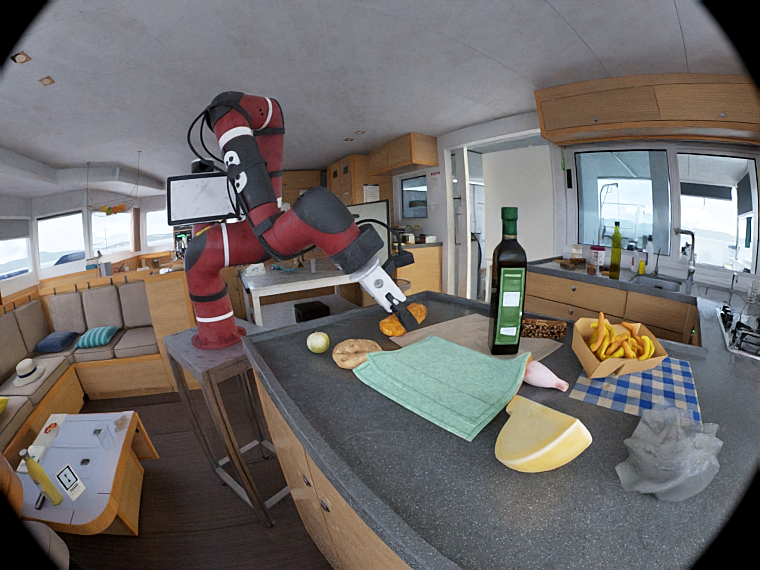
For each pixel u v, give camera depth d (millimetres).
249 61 1047
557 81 1157
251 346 565
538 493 197
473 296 3513
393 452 295
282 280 2373
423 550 151
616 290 985
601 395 324
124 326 1925
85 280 1654
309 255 3956
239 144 563
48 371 946
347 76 1383
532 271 1405
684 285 826
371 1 706
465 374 437
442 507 208
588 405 312
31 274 1308
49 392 857
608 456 209
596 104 1036
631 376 343
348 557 370
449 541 167
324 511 392
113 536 469
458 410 348
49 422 609
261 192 583
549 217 2146
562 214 1721
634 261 1196
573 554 113
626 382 333
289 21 786
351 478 240
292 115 1937
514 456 213
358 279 586
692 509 75
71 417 730
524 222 2382
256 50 961
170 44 690
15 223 1006
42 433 518
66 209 1649
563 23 628
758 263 465
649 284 1086
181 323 1765
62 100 600
